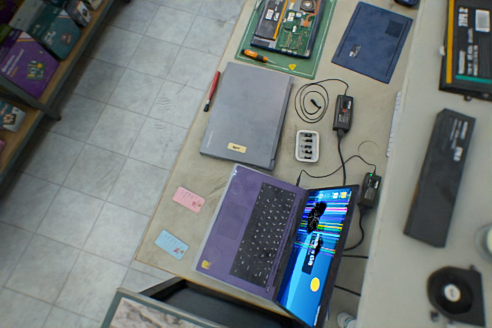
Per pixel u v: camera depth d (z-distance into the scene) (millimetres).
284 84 939
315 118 930
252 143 876
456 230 375
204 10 2023
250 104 917
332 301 766
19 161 1682
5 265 1509
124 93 1820
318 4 1050
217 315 1073
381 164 883
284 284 690
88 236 1552
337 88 964
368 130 918
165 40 1945
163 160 1684
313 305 564
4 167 1509
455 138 393
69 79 1851
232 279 727
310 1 1061
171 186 862
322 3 1050
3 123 1477
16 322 1429
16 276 1493
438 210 363
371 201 819
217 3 2042
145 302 747
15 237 1551
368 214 837
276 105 916
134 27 1978
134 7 2030
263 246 753
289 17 1031
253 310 1365
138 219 1580
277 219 774
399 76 979
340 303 765
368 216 835
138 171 1664
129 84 1840
